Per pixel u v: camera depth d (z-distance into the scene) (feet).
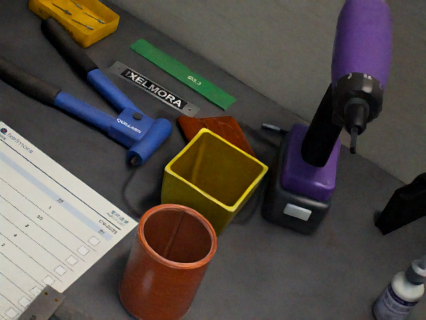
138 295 2.947
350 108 2.891
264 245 3.411
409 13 3.532
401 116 3.801
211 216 3.151
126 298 3.009
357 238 3.569
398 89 3.740
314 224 3.454
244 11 3.940
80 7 4.074
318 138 3.366
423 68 3.627
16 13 3.969
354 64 2.968
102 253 3.174
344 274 3.417
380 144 3.931
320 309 3.266
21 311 2.916
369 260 3.503
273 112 3.968
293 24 3.844
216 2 3.992
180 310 3.000
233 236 3.401
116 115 3.686
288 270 3.356
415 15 3.523
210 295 3.178
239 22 3.985
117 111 3.704
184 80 3.940
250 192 3.207
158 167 3.544
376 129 3.902
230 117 3.850
